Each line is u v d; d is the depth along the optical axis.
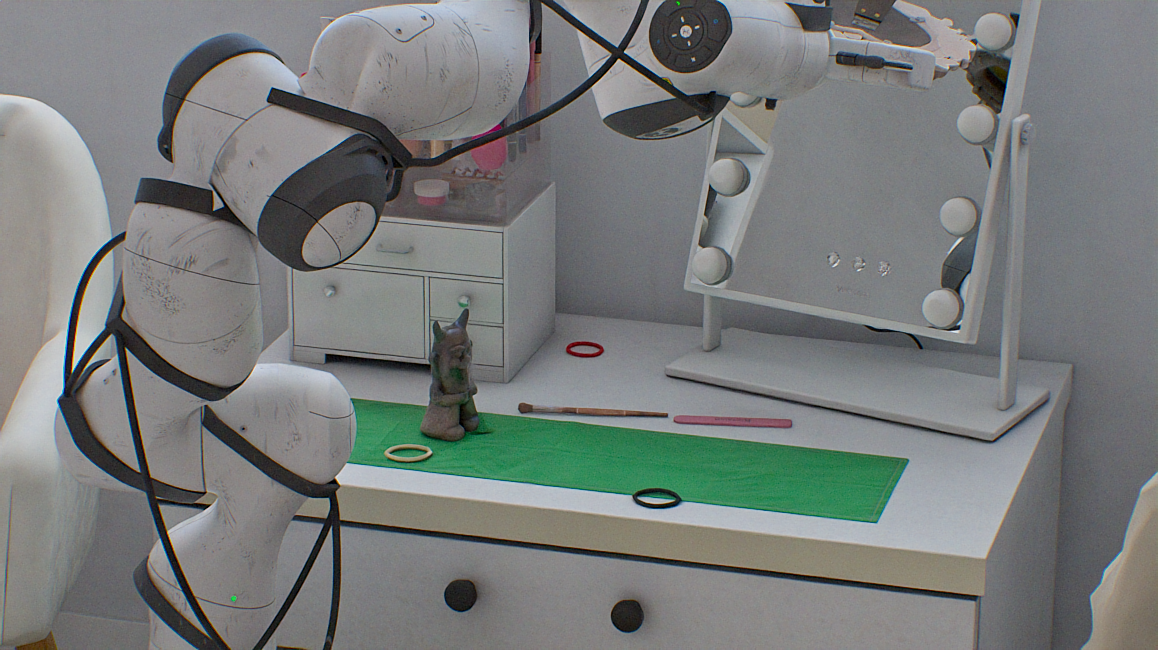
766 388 3.434
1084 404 3.581
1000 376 3.358
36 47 3.795
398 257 3.463
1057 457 3.537
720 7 2.811
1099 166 3.492
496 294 3.445
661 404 3.419
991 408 3.375
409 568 3.229
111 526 3.971
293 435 2.858
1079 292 3.542
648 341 3.598
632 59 2.767
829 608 3.118
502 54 2.720
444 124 2.700
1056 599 3.662
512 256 3.443
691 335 3.616
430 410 3.327
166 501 3.291
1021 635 3.395
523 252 3.480
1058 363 3.538
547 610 3.202
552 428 3.352
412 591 3.236
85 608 4.018
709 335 3.522
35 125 3.477
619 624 3.154
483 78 2.701
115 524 3.968
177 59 3.750
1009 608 3.287
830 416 3.389
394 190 2.701
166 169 3.798
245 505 2.876
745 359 3.508
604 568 3.170
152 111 3.780
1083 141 3.488
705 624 3.159
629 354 3.559
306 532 3.248
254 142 2.627
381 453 3.286
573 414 3.391
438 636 3.244
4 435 3.150
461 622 3.232
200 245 2.656
